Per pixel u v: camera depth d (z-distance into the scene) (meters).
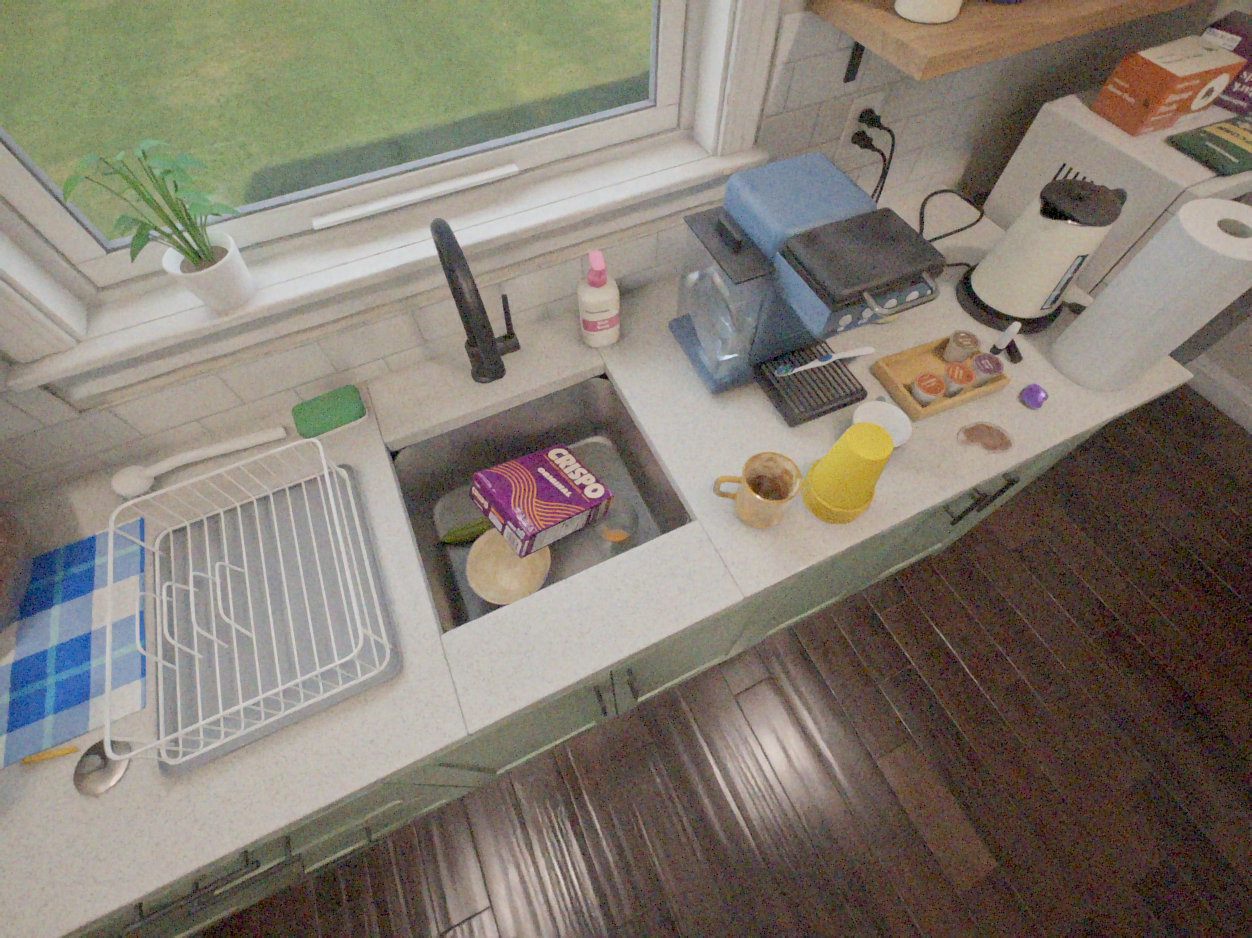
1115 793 1.425
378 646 0.759
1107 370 0.930
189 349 0.818
